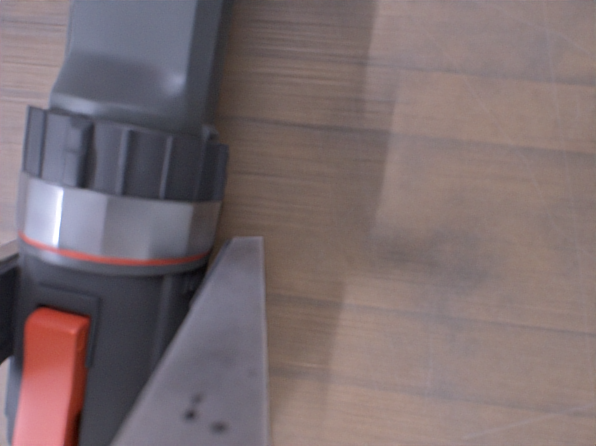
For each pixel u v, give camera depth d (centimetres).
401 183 9.9
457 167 9.7
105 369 7.5
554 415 10.3
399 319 10.3
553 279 9.8
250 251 8.7
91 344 7.3
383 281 10.2
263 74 9.9
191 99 7.5
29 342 7.1
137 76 7.3
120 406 7.8
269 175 10.2
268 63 9.8
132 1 7.3
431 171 9.8
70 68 7.4
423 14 9.3
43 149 6.9
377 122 9.8
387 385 10.6
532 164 9.5
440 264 10.1
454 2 9.2
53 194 6.8
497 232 9.8
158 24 7.4
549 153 9.5
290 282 10.5
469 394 10.4
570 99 9.3
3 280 8.0
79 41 7.5
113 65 7.4
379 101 9.7
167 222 7.3
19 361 7.7
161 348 8.0
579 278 9.8
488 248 9.9
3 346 8.0
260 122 10.0
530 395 10.3
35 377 7.2
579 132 9.3
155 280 7.6
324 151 10.0
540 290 9.9
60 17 10.2
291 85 9.8
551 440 10.4
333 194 10.1
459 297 10.1
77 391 7.4
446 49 9.4
